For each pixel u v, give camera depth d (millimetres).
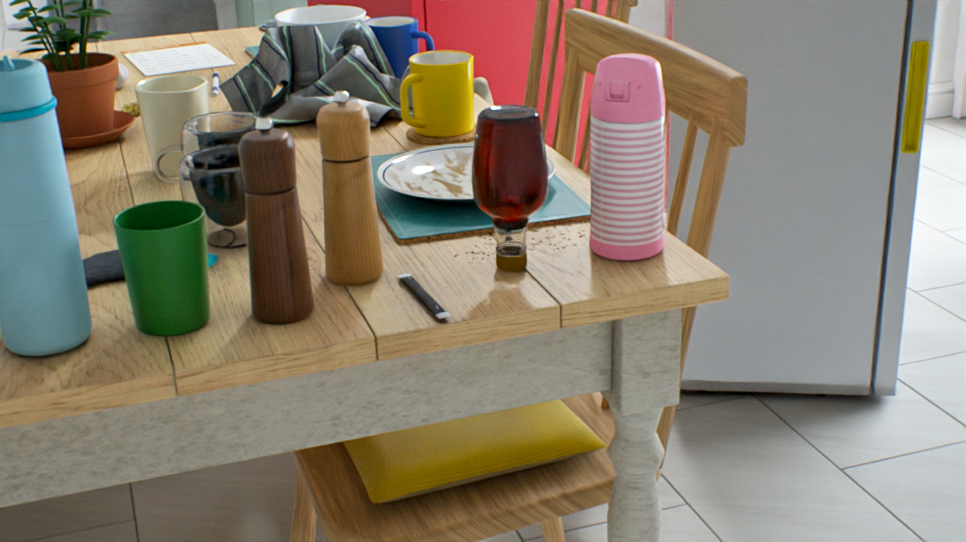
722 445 2307
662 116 1153
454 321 1079
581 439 1410
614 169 1158
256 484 2241
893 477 2185
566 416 1446
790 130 2254
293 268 1072
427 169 1438
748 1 2178
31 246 1002
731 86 1236
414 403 1161
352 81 1701
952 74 4215
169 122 1442
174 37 2266
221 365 1022
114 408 1069
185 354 1038
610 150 1153
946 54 4178
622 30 1480
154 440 1091
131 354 1042
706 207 1296
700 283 1142
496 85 3169
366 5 3232
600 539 2046
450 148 1475
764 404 2448
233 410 1105
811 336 2400
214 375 1023
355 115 1108
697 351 2445
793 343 2411
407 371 1146
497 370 1176
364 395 1141
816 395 2471
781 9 2175
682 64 1348
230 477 2267
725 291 1154
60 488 1079
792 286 2367
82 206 1402
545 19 2340
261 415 1115
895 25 2159
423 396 1161
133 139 1649
